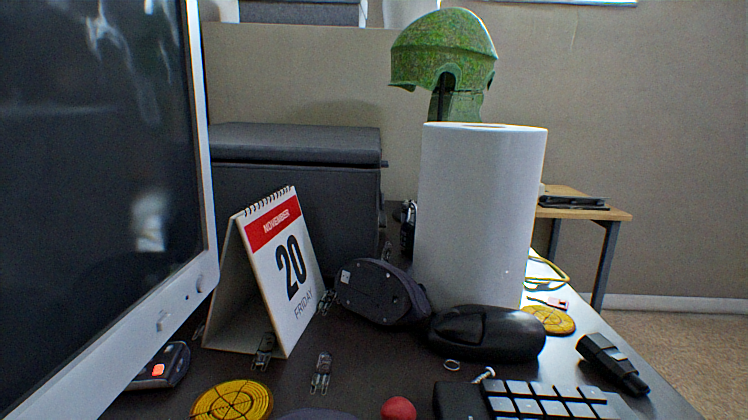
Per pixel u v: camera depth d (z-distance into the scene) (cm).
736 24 192.7
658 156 211.9
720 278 232.1
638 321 225.4
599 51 197.2
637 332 214.1
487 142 36.6
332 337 38.4
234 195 47.1
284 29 85.6
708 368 186.0
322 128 76.5
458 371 34.2
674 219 222.0
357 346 37.1
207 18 95.9
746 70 198.8
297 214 43.3
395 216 78.2
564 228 224.4
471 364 35.2
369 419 28.7
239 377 32.4
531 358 35.4
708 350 200.2
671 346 202.4
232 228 32.3
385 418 26.5
